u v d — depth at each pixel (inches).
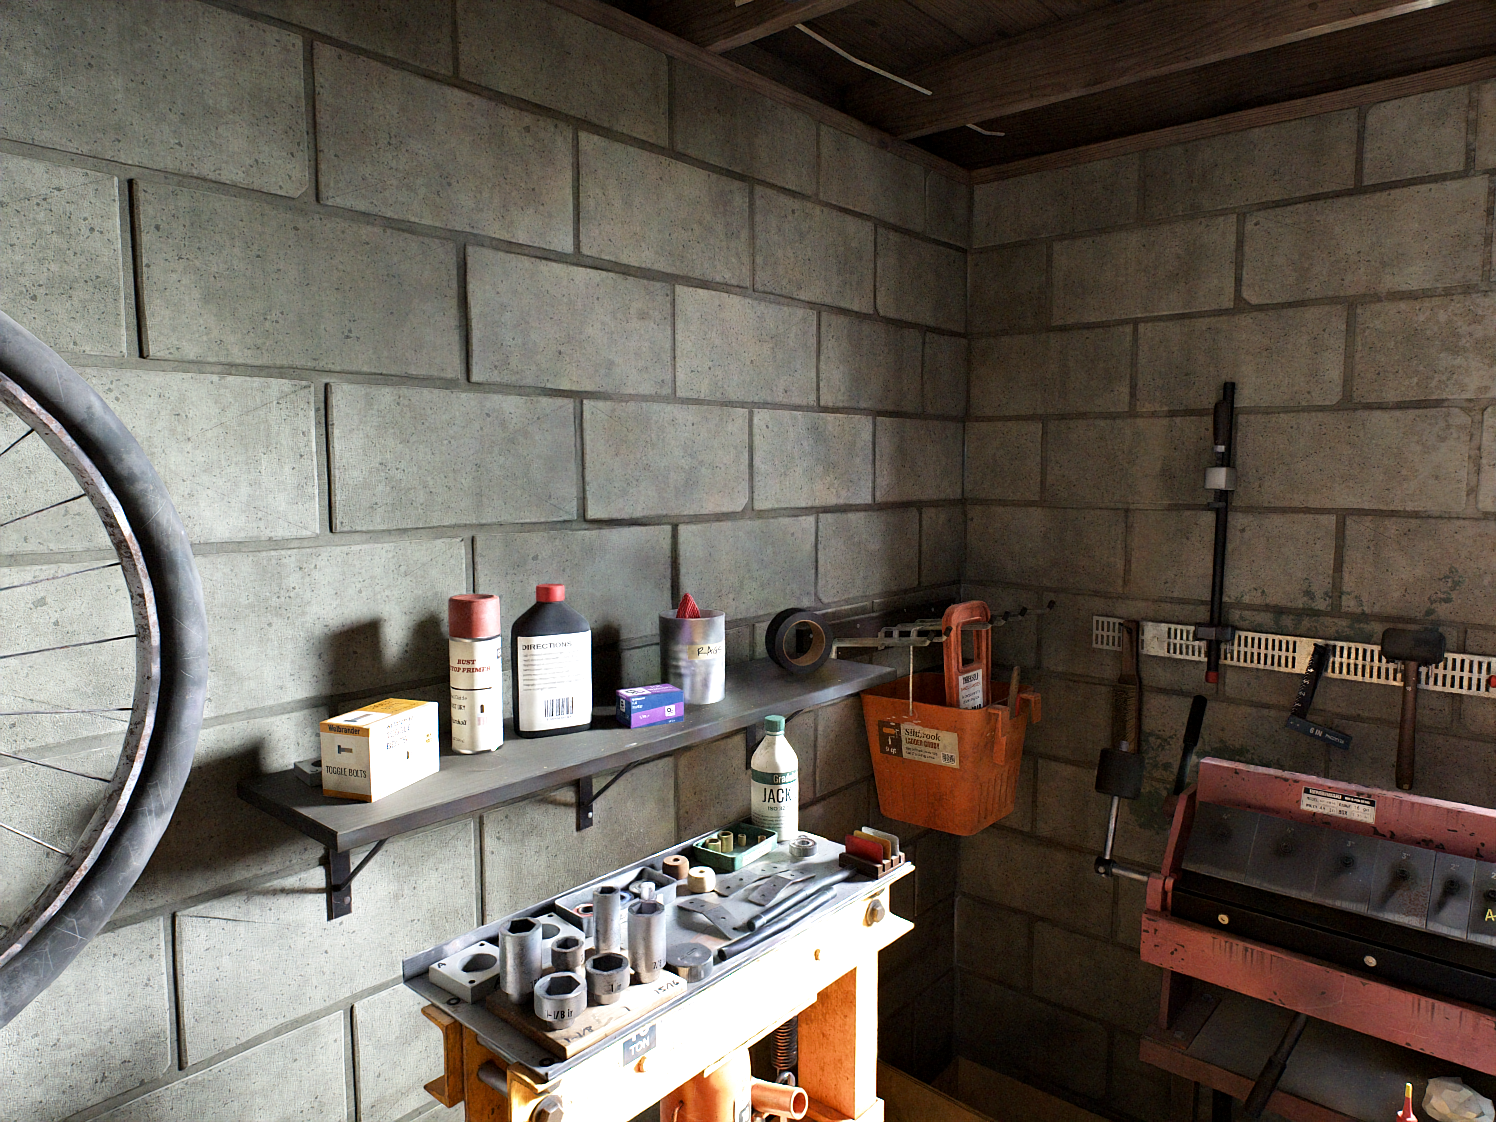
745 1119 39.04
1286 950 62.68
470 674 48.84
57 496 39.42
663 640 59.85
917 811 80.85
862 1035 45.51
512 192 54.68
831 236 77.11
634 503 63.05
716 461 68.64
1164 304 82.11
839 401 79.20
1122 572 86.05
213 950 45.02
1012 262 90.76
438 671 53.01
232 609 44.75
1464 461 69.43
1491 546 68.75
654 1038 34.69
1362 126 72.19
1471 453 69.29
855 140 78.76
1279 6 64.09
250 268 44.44
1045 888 93.00
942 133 97.35
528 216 55.58
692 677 59.14
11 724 38.70
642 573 63.96
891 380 84.78
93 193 39.75
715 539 69.06
